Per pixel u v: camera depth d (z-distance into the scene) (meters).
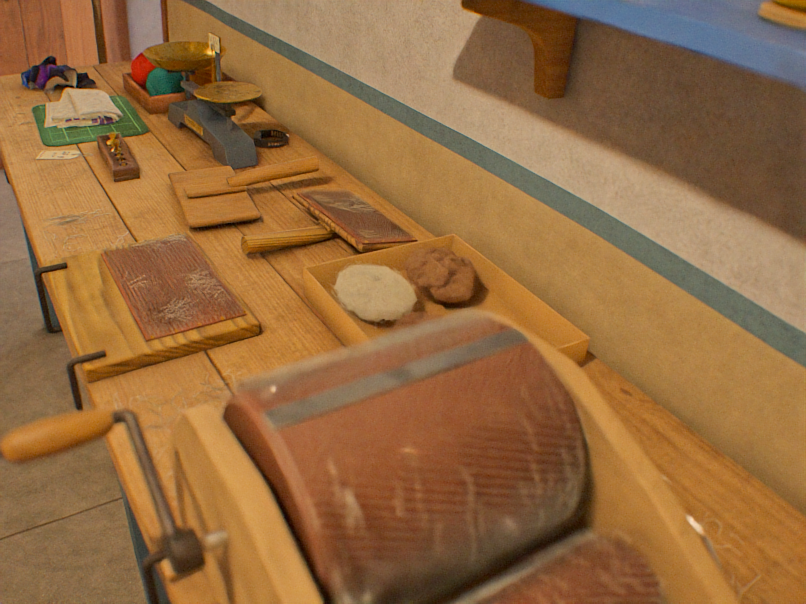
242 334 0.907
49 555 1.512
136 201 1.235
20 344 2.136
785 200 0.673
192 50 1.557
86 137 1.476
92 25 3.077
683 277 0.803
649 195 0.816
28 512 1.606
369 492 0.441
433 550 0.464
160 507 0.479
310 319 0.961
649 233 0.830
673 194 0.787
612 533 0.537
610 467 0.523
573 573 0.474
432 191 1.198
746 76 0.676
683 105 0.747
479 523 0.480
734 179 0.717
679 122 0.757
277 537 0.414
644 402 0.853
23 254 2.592
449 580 0.511
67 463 1.745
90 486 1.688
